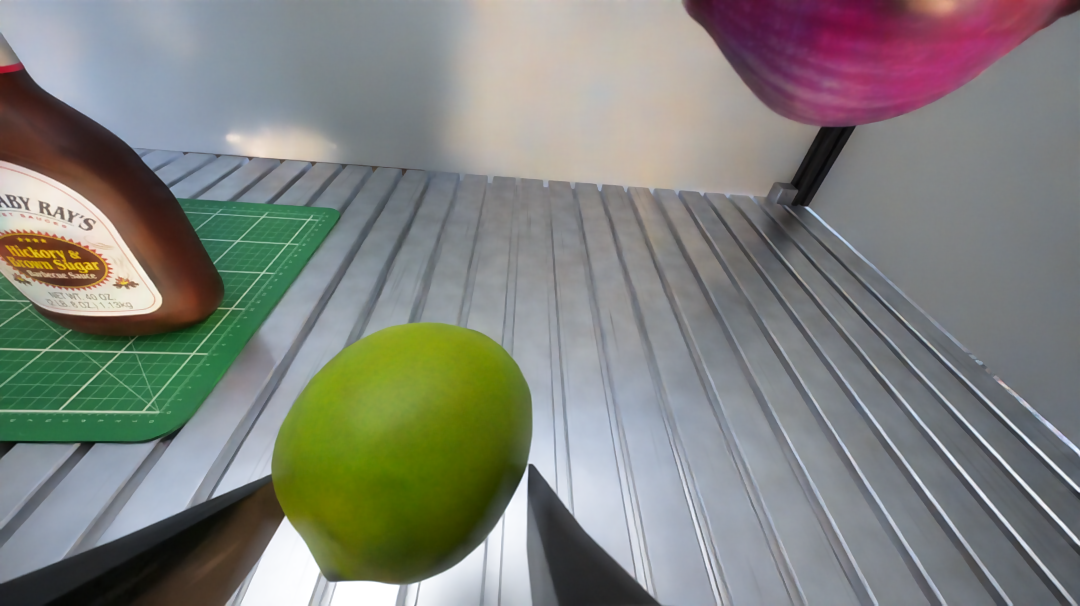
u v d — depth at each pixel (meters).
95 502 0.214
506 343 0.349
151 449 0.239
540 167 0.580
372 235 0.434
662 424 0.289
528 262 0.426
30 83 0.215
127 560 0.069
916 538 0.245
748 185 0.618
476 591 0.202
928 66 0.075
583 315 0.370
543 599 0.074
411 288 0.374
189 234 0.280
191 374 0.276
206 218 0.421
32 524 0.204
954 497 0.269
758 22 0.086
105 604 0.066
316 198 0.497
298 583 0.197
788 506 0.252
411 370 0.094
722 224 0.542
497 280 0.397
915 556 0.237
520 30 0.464
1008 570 0.237
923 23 0.069
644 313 0.382
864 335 0.392
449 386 0.093
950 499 0.268
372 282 0.375
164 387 0.267
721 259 0.478
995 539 0.250
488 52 0.477
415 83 0.496
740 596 0.212
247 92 0.493
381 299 0.358
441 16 0.451
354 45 0.465
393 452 0.082
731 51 0.099
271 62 0.473
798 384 0.340
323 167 0.547
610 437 0.276
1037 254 0.341
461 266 0.408
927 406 0.329
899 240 0.466
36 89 0.217
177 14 0.437
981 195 0.385
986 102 0.384
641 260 0.452
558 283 0.404
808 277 0.462
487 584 0.214
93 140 0.229
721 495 0.253
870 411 0.319
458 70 0.489
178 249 0.271
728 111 0.540
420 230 0.452
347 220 0.452
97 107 0.496
